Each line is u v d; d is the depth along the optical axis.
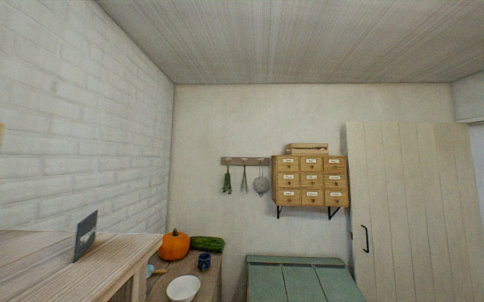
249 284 1.207
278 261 1.383
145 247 0.300
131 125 1.051
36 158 0.575
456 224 1.356
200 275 1.061
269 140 1.586
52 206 0.622
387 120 1.565
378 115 1.574
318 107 1.604
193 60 1.267
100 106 0.826
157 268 1.124
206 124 1.628
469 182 1.396
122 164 0.975
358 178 1.388
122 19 0.898
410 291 1.294
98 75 0.813
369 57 1.206
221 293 1.450
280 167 1.338
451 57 1.195
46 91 0.602
